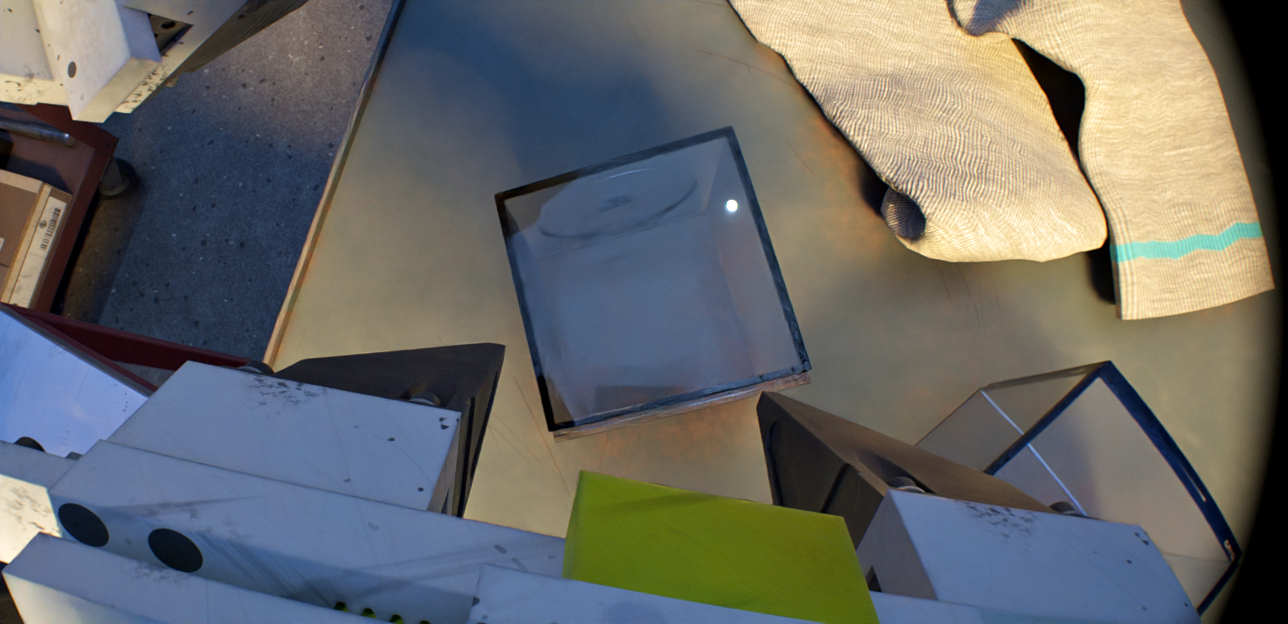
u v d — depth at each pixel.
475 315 0.289
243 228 1.293
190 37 0.123
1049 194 0.222
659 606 0.057
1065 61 0.223
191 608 0.063
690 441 0.262
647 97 0.292
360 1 1.339
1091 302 0.240
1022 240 0.221
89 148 1.198
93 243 1.362
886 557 0.087
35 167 1.219
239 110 1.348
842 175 0.269
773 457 0.142
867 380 0.253
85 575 0.065
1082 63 0.219
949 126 0.240
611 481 0.070
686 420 0.264
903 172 0.230
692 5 0.296
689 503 0.068
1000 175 0.225
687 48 0.293
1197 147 0.231
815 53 0.271
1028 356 0.242
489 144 0.303
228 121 1.348
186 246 1.312
